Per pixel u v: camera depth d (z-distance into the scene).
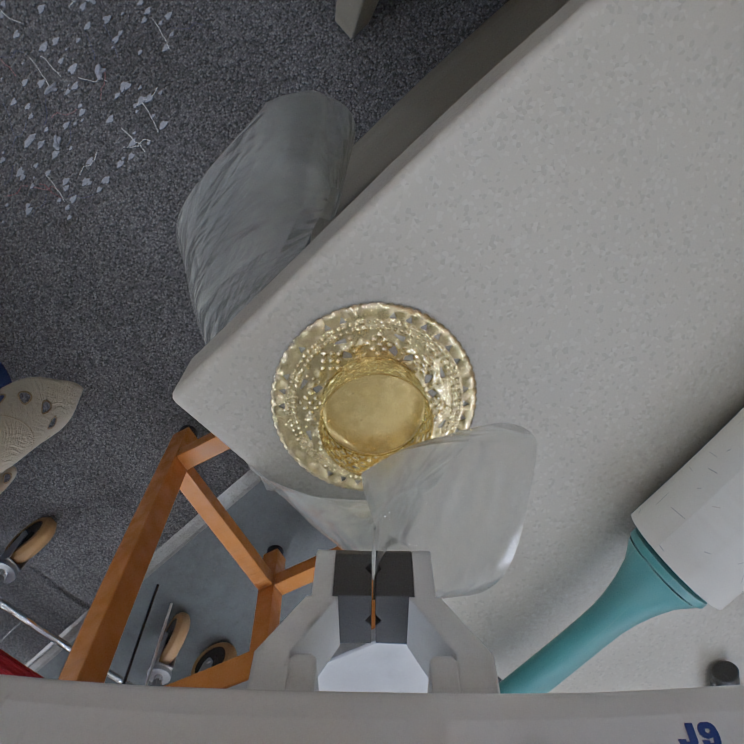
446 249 0.211
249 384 0.232
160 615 1.445
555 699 0.110
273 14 0.901
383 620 0.148
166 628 1.441
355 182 0.573
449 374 0.232
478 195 0.204
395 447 0.242
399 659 0.500
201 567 1.384
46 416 1.007
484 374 0.234
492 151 0.197
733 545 0.215
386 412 0.234
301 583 1.239
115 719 0.107
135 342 1.135
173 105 0.956
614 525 0.269
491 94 0.190
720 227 0.210
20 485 1.267
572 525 0.268
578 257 0.214
